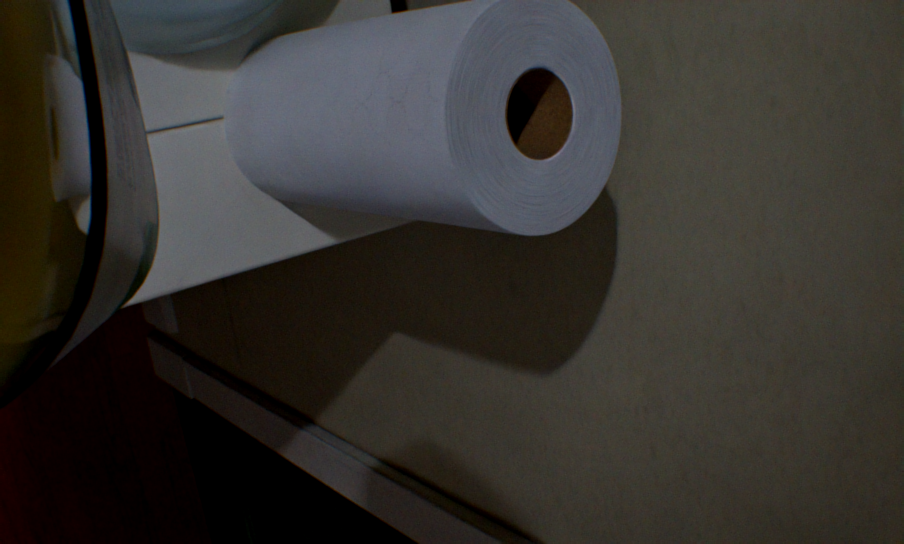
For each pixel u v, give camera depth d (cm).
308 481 124.3
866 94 45.7
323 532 125.3
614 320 66.1
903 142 44.7
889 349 48.5
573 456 74.4
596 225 64.9
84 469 159.1
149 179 14.2
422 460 95.4
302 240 58.7
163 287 53.0
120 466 163.5
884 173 46.1
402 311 90.2
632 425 67.5
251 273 119.3
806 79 48.3
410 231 85.0
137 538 167.2
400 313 90.6
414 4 75.0
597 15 59.3
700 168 56.0
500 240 74.4
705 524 64.0
